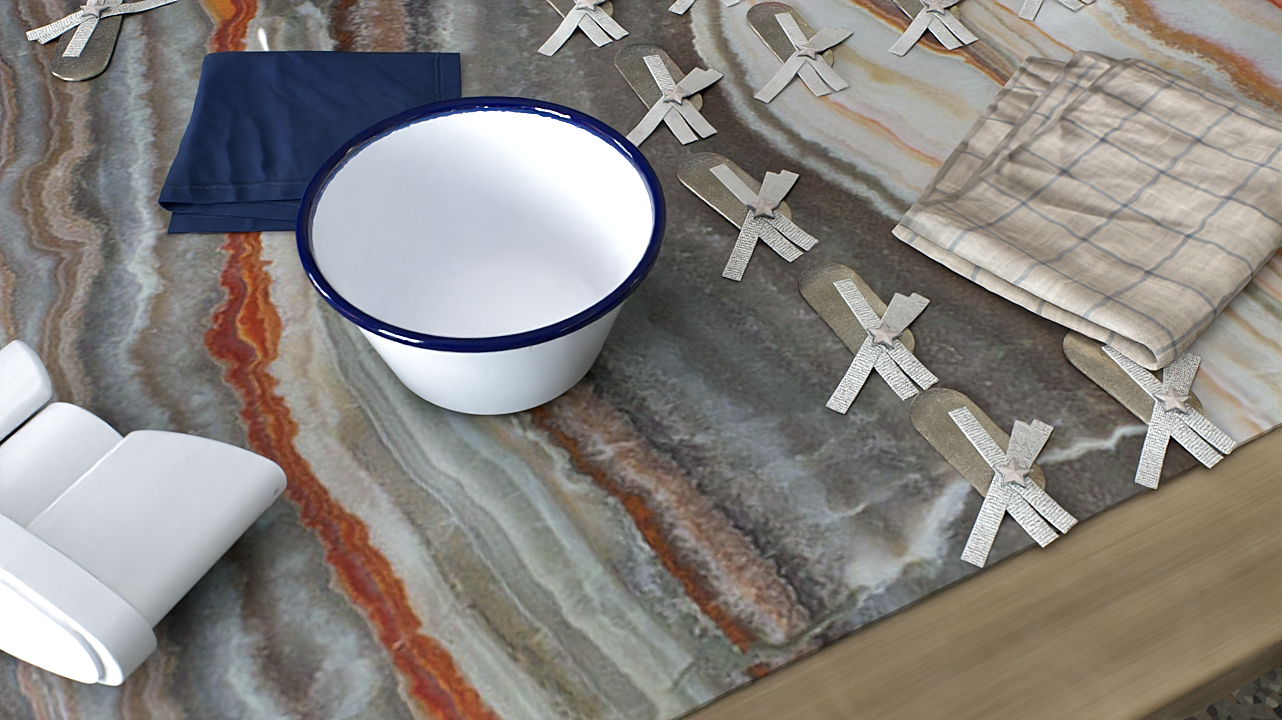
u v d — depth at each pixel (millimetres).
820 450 494
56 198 576
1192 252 548
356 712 424
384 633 443
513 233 544
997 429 498
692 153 600
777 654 440
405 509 475
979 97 629
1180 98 617
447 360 454
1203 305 526
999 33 662
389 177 516
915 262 558
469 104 517
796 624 447
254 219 566
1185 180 580
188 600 450
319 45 648
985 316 539
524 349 450
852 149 604
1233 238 551
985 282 546
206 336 526
